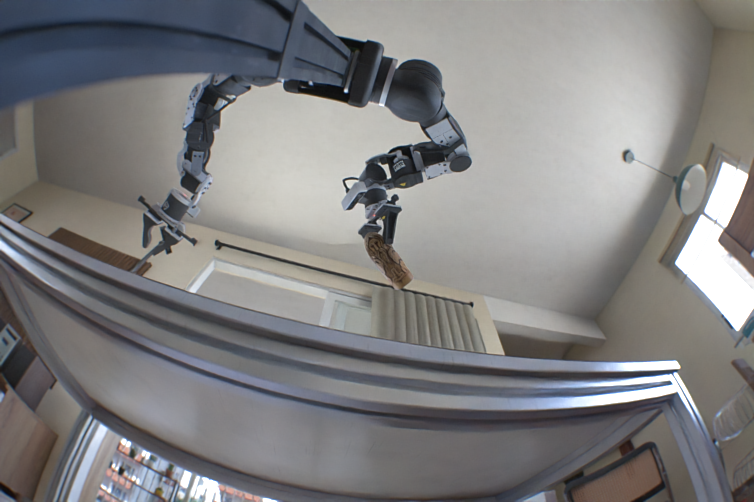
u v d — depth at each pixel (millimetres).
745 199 257
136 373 347
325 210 2008
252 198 1962
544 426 275
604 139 1615
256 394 238
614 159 1682
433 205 1969
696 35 886
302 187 1919
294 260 2075
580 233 2033
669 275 1697
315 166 1840
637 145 1592
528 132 1660
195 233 1979
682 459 944
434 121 536
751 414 503
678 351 1418
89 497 549
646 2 924
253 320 261
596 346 2351
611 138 1602
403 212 2004
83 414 488
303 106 1627
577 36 1253
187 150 515
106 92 1395
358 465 457
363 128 1705
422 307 1942
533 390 278
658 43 1094
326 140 1747
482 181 1863
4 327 429
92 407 528
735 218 287
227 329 253
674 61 1128
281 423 368
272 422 370
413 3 1269
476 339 1805
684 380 1263
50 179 1735
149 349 228
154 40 61
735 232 287
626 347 2014
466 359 284
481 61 1444
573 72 1398
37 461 290
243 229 2097
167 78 1439
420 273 2270
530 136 1673
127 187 1877
